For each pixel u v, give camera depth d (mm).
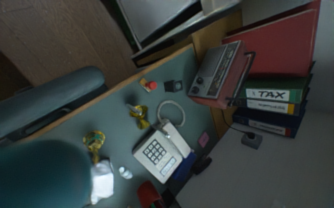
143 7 579
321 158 521
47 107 180
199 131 649
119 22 979
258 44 520
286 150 601
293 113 547
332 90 607
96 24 893
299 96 495
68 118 306
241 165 630
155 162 441
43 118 318
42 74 773
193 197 600
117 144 392
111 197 412
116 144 390
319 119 658
